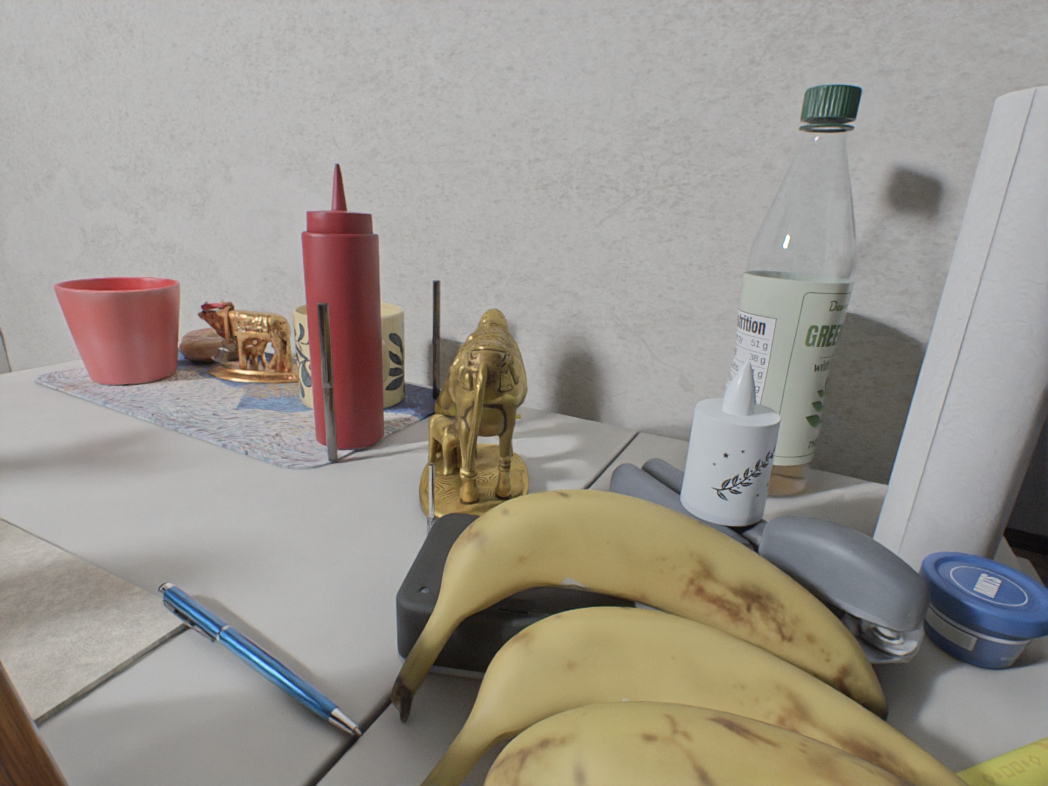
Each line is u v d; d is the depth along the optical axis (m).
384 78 0.585
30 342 1.104
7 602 0.260
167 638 0.248
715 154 0.461
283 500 0.368
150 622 0.253
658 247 0.502
